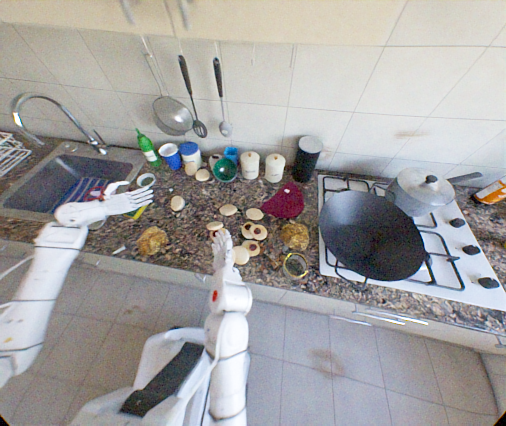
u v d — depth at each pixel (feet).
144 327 4.508
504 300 2.180
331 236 2.318
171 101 2.754
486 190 2.741
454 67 1.939
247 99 2.532
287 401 3.823
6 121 3.759
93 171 3.853
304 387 3.924
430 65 1.950
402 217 2.281
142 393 1.966
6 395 3.972
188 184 3.156
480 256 2.439
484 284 2.222
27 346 1.707
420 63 1.948
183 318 4.588
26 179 3.250
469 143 2.519
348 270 2.348
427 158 2.784
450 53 1.863
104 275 5.168
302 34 1.058
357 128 2.591
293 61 2.097
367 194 2.447
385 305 2.159
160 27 1.151
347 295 2.215
